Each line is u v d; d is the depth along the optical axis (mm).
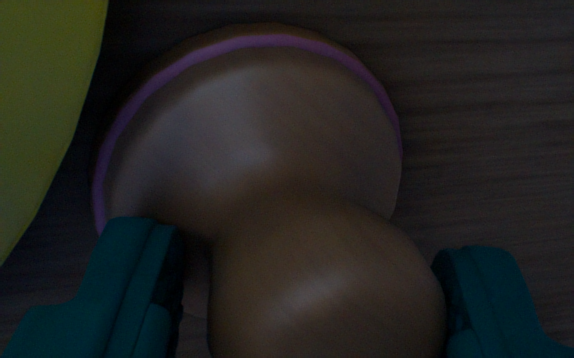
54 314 83
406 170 149
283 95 113
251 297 88
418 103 141
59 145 102
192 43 115
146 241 100
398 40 133
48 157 102
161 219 115
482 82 144
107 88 120
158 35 118
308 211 95
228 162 111
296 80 114
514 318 90
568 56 147
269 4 121
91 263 95
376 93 127
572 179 166
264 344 86
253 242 93
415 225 158
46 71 96
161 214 115
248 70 111
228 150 111
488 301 94
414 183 151
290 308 85
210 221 112
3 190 103
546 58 146
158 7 116
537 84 148
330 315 85
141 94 114
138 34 117
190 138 111
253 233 96
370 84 126
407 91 139
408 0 129
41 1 91
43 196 104
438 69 139
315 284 85
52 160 102
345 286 85
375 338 89
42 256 132
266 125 112
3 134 99
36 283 135
